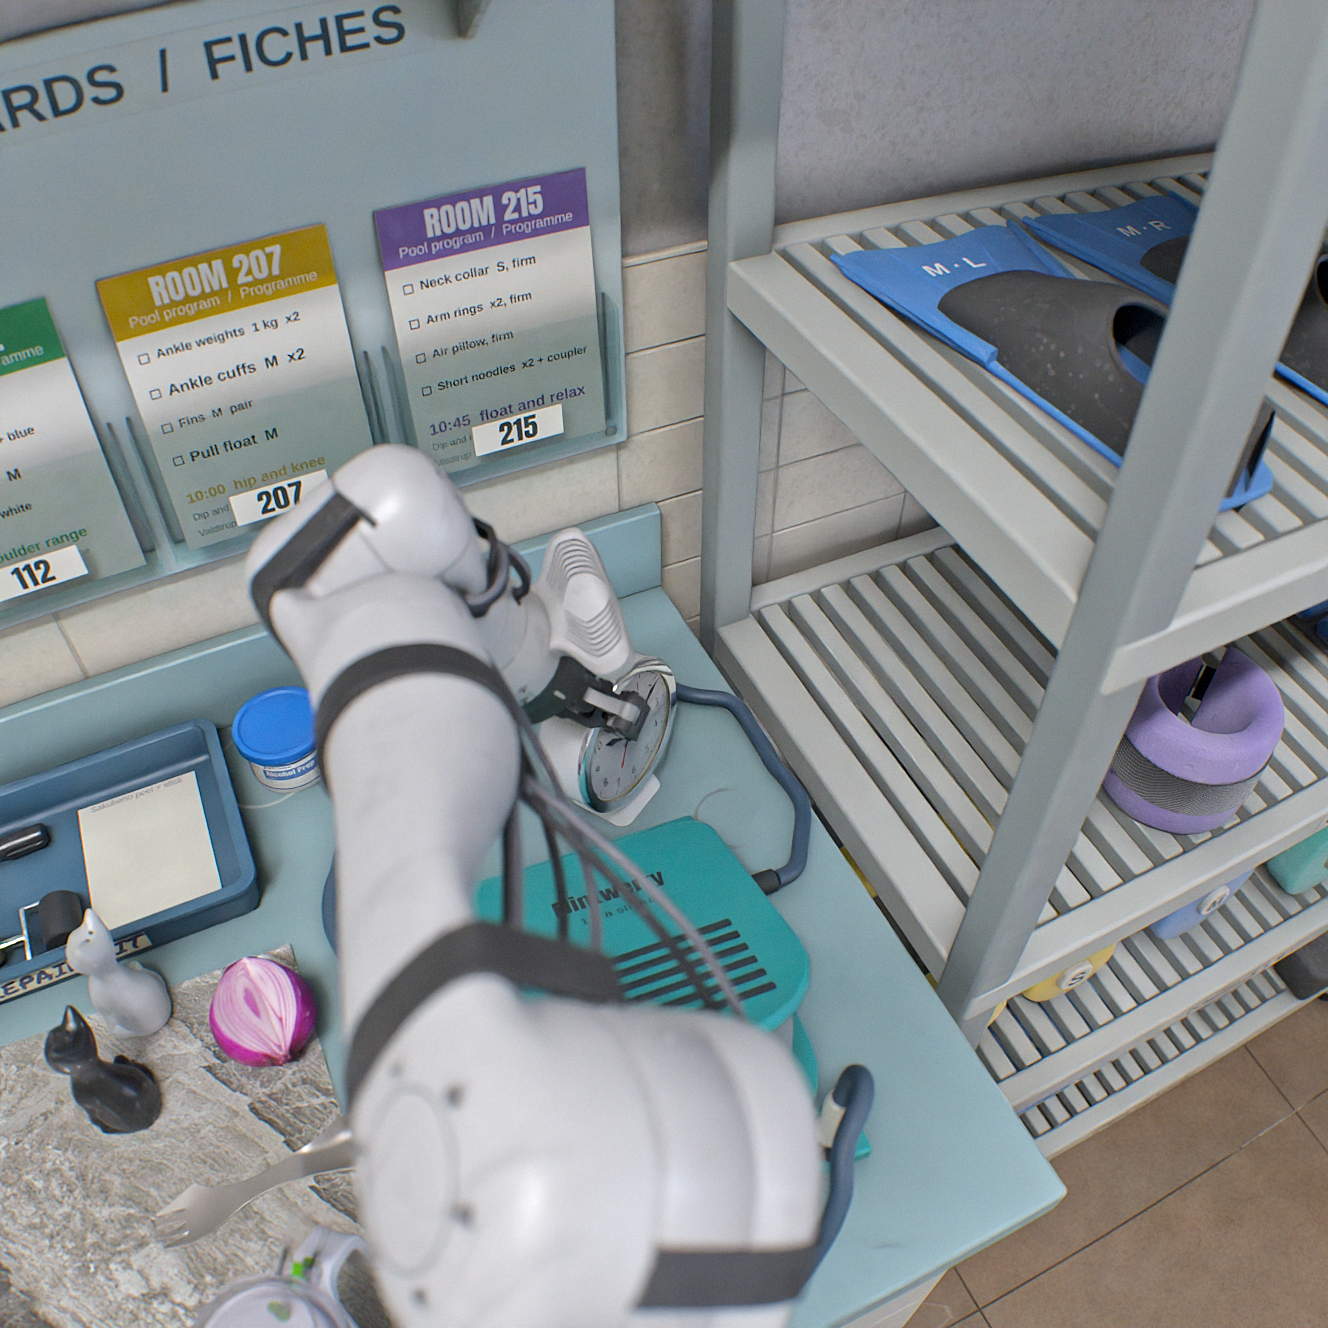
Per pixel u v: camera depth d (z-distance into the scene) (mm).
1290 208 381
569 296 809
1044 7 829
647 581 1056
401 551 479
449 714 375
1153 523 497
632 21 710
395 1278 253
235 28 594
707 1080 275
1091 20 855
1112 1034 1188
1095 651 565
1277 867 1256
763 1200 266
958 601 1102
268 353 737
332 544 476
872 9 774
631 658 643
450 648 404
